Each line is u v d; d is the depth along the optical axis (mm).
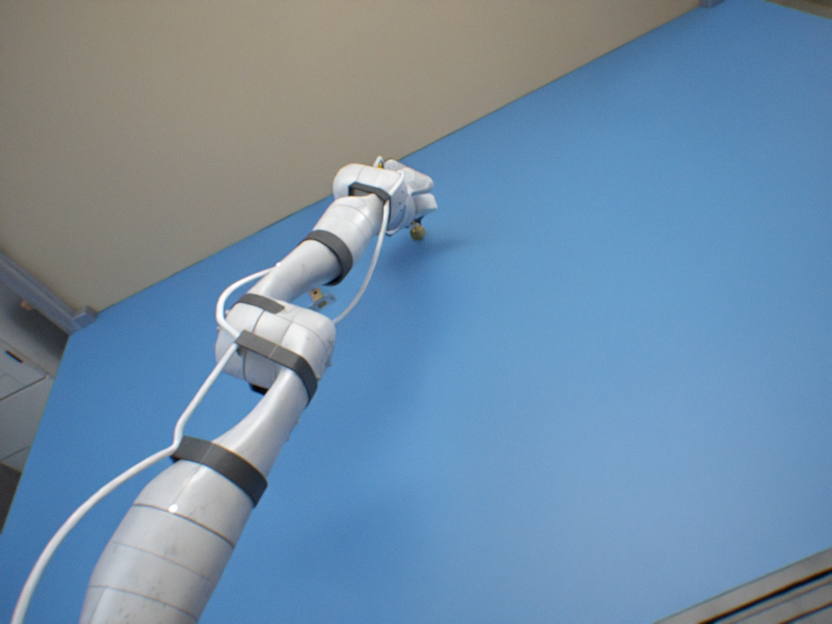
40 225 1331
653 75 1267
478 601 662
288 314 566
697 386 737
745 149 998
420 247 1167
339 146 1391
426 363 943
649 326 827
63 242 1370
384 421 894
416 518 762
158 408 1136
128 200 1345
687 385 743
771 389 699
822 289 763
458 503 753
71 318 1465
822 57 1087
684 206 962
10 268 1343
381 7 1221
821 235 821
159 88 1212
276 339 549
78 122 1215
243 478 475
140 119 1241
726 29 1280
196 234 1442
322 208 1434
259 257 1388
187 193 1370
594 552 650
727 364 742
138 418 1139
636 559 629
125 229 1388
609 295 893
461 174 1294
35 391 1616
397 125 1394
